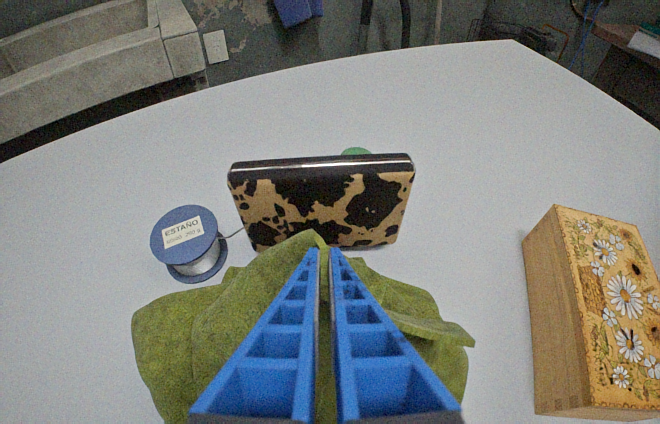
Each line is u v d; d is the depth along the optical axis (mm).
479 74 510
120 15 650
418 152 350
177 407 161
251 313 164
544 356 182
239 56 1030
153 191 304
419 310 218
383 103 421
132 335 196
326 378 156
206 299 205
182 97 435
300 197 197
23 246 250
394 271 249
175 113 404
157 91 498
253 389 60
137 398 174
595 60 1017
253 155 342
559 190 316
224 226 276
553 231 214
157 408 162
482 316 221
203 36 907
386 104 419
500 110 427
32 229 265
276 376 59
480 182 320
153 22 465
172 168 328
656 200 309
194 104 419
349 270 113
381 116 398
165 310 198
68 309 212
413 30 1308
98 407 166
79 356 188
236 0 878
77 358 187
